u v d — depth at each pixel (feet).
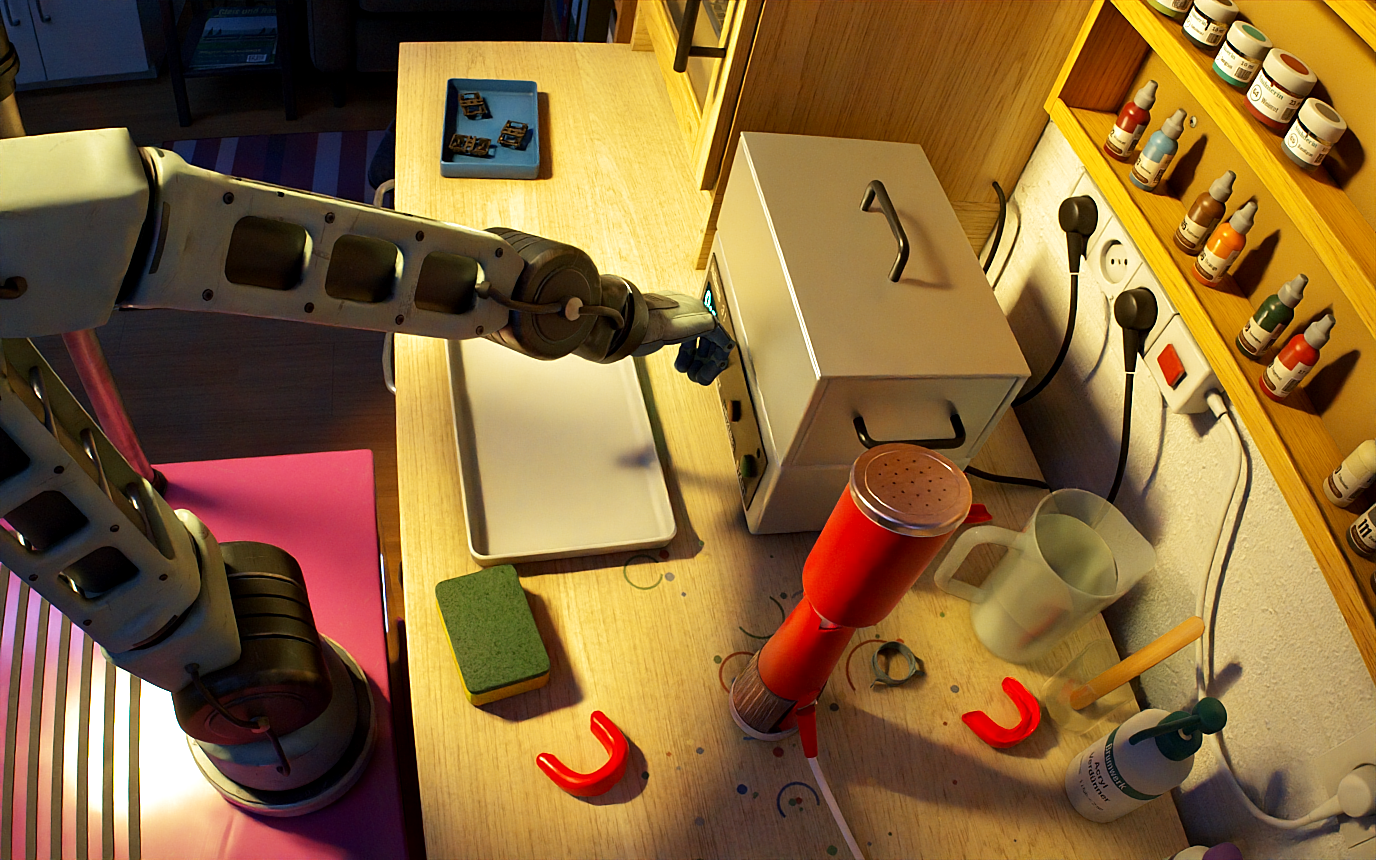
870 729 2.464
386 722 3.004
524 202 3.443
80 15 6.993
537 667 2.304
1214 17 2.103
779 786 2.330
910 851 2.273
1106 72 2.596
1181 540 2.611
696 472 2.867
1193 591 2.561
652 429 2.933
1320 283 2.042
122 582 1.799
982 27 2.745
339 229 1.624
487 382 2.916
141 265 1.357
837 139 2.746
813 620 1.970
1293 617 2.183
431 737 2.248
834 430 2.354
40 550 1.598
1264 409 2.039
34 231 1.199
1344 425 1.995
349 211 1.635
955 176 3.242
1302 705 2.137
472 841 2.113
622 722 2.365
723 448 2.937
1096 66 2.573
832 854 2.240
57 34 7.057
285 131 7.699
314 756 2.576
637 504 2.752
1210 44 2.166
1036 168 3.205
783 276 2.382
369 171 7.402
